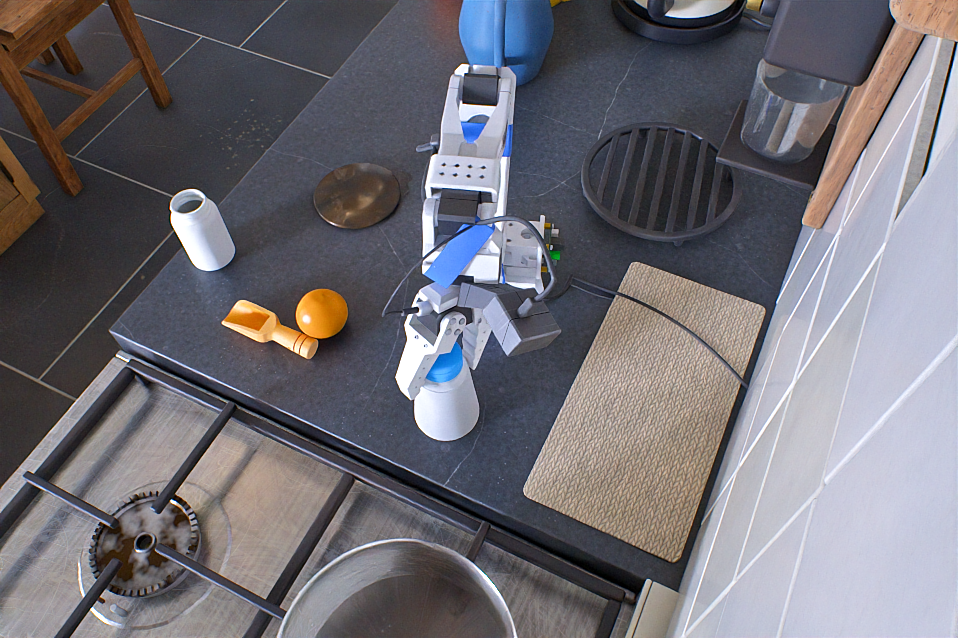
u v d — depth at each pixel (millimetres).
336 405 750
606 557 664
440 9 1090
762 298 808
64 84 2140
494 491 699
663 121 956
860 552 209
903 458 205
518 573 696
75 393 1804
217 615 682
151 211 2110
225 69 2429
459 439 728
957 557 150
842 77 551
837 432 294
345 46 2478
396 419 741
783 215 869
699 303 802
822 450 311
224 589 651
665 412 735
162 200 2131
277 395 758
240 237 869
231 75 2413
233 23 2556
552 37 1050
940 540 161
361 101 988
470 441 726
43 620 683
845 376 322
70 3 1905
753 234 855
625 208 880
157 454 768
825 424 324
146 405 798
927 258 263
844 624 199
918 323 243
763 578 321
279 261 849
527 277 802
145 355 813
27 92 1897
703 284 819
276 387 763
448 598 632
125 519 708
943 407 190
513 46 927
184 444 773
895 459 211
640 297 808
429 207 577
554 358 774
